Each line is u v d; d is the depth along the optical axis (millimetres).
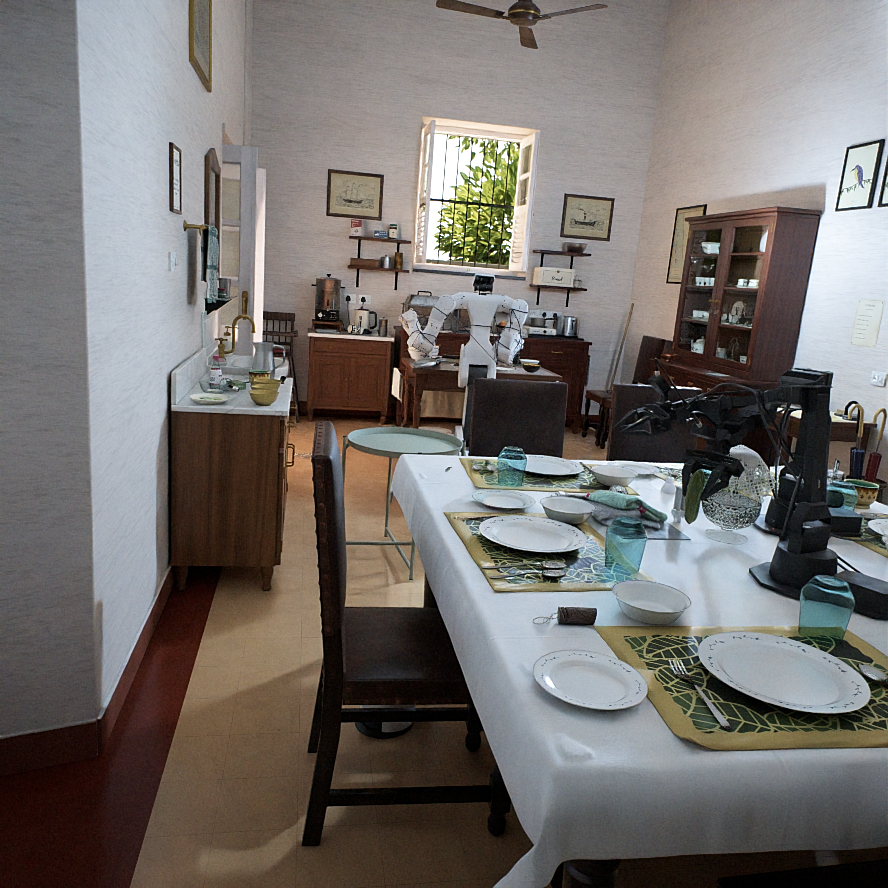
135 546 2526
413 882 1782
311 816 1847
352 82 6702
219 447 3085
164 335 2903
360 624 2040
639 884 1831
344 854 1849
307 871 1790
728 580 1722
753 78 5627
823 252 4786
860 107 4522
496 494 2222
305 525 4138
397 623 2052
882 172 4326
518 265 7273
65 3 1715
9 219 1761
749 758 1064
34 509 1925
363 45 6650
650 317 7139
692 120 6499
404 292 7194
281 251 6921
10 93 1709
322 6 6527
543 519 1985
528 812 1063
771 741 1104
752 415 1867
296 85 6631
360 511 4450
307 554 3728
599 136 7175
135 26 2283
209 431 3063
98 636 2099
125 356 2287
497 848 1908
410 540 4035
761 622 1513
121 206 2179
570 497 2126
